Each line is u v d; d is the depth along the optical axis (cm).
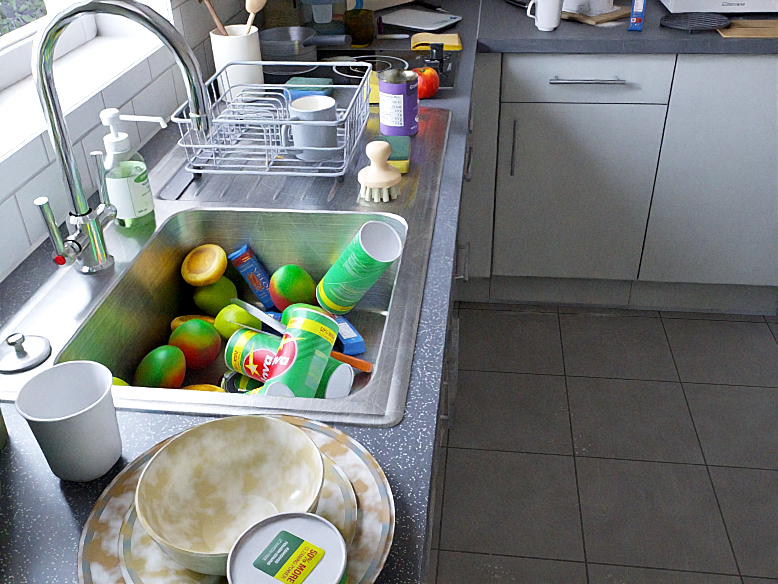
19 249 106.6
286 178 128.3
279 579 40.7
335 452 70.6
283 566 41.4
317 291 118.3
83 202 98.9
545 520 178.7
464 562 169.5
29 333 91.2
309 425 73.2
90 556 61.3
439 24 206.1
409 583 60.6
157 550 61.9
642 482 187.7
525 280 250.8
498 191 227.6
